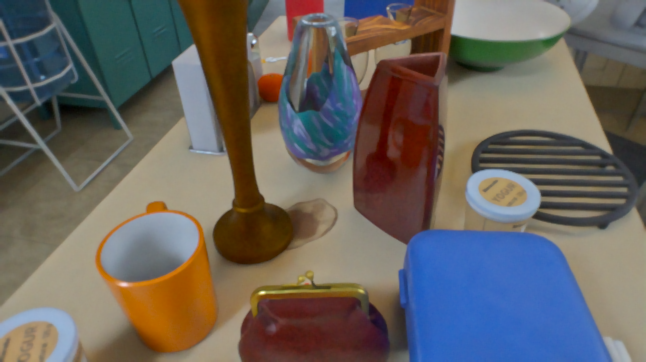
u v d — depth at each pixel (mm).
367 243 467
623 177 520
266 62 829
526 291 324
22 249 1498
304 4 838
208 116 563
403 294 356
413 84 371
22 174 1827
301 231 482
